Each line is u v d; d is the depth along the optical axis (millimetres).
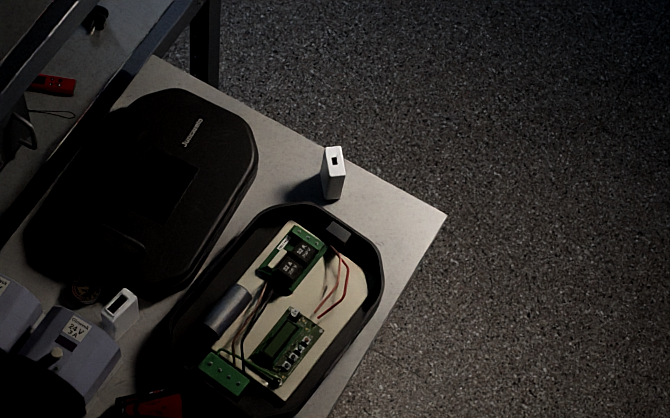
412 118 3138
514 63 3236
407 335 2893
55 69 2337
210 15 2561
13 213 2210
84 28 2381
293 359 2056
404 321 2907
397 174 3067
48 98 2310
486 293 2956
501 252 3005
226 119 2206
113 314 1988
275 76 3150
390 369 2854
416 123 3133
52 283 2096
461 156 3105
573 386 2880
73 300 2087
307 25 3224
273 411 2034
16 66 1898
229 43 3178
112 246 2084
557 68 3243
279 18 3224
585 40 3288
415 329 2901
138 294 2101
